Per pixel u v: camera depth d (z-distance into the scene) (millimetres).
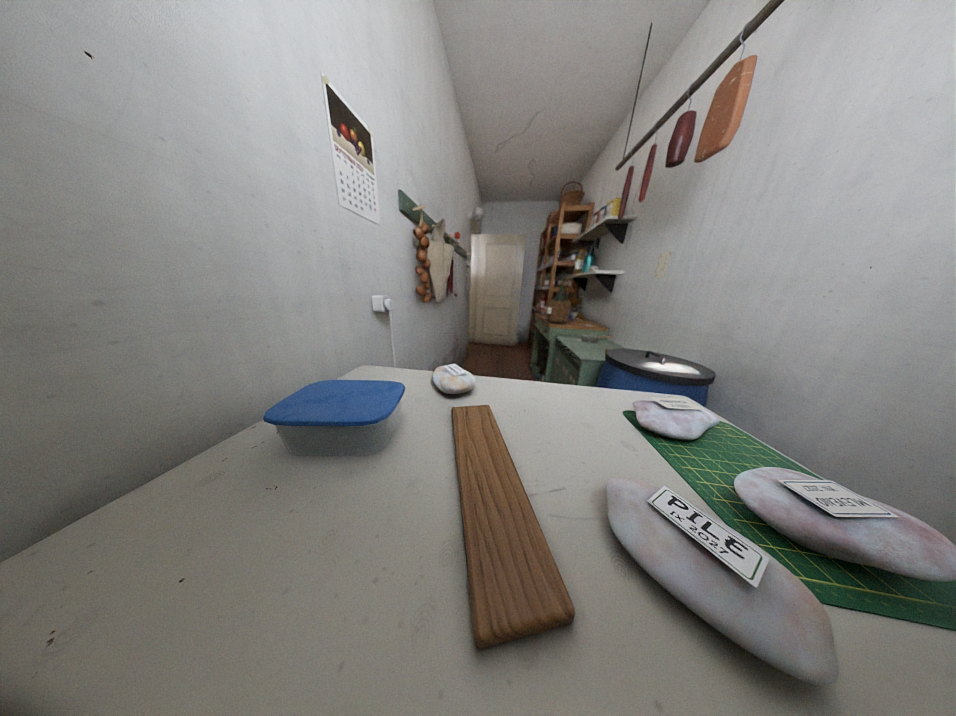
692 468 316
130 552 198
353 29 601
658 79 1410
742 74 651
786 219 704
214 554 199
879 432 505
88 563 190
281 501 249
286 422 285
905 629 169
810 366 624
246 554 200
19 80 205
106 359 262
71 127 230
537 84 1530
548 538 222
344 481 277
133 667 140
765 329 737
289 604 170
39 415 225
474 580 175
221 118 347
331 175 566
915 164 486
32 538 227
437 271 1306
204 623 159
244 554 200
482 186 3114
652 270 1325
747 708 134
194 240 327
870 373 523
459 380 472
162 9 282
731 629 149
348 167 619
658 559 182
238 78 364
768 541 225
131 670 139
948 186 447
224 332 371
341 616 165
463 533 224
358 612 167
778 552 216
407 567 195
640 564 189
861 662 153
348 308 667
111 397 267
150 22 274
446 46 1309
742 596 155
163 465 314
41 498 230
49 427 231
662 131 1333
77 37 230
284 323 473
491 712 130
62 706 128
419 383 559
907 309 482
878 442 505
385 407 323
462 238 2269
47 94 217
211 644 150
